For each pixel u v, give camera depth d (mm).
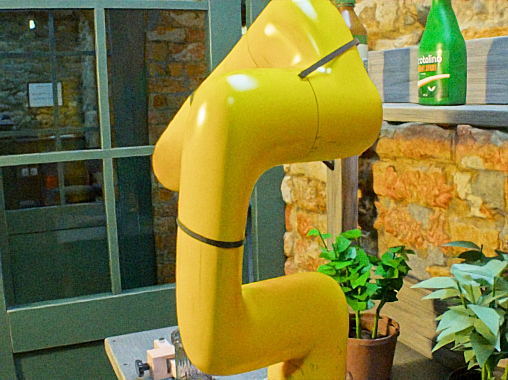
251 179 441
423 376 926
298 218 1603
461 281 616
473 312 642
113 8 1445
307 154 468
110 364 1584
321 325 536
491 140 921
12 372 1465
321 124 455
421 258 1141
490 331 596
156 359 938
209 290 463
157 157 658
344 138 474
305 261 1598
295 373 553
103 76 1458
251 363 506
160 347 1003
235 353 490
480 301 641
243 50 547
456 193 1027
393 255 832
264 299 520
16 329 1455
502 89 815
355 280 822
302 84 451
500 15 898
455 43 744
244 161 429
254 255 1671
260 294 524
